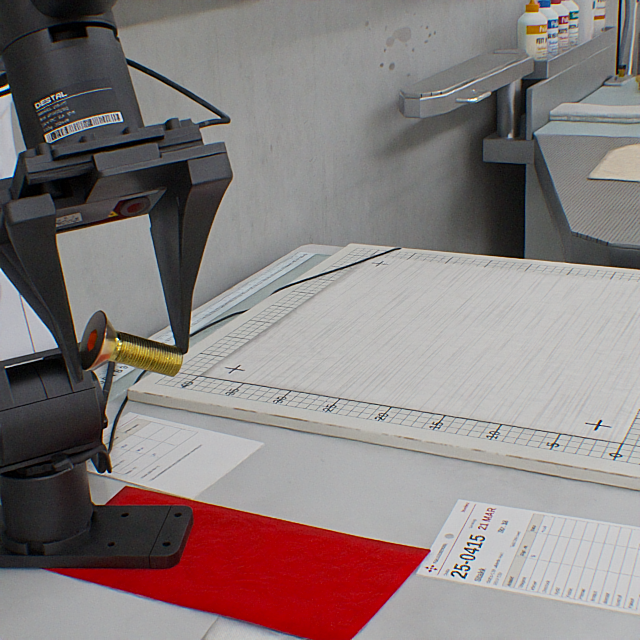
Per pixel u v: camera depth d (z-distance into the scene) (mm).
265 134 1421
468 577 739
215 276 1351
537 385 996
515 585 727
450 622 696
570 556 756
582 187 1633
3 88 747
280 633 693
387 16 1721
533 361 1047
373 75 1699
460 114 2069
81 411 733
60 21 506
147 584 749
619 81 2484
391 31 1741
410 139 1863
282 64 1440
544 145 1923
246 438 955
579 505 822
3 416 710
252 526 813
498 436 908
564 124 2090
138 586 747
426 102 1638
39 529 768
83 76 505
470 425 929
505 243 2422
